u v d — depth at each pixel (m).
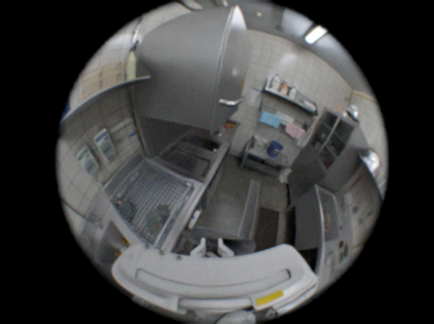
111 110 0.271
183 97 0.349
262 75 1.031
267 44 0.597
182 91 0.330
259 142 1.504
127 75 0.178
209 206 1.346
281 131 1.515
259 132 1.696
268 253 0.068
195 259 0.063
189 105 0.369
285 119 1.265
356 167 0.394
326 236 0.494
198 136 1.212
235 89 0.503
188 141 1.307
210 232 0.143
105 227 0.213
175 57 0.218
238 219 1.255
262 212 1.363
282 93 1.002
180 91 0.332
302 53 0.438
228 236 0.140
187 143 1.185
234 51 0.232
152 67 0.253
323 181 0.805
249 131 1.756
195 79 0.284
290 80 0.898
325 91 0.663
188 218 0.500
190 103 0.361
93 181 0.225
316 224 0.547
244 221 1.241
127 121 0.440
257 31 0.442
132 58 0.125
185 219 0.487
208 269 0.052
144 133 0.614
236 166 2.031
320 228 0.460
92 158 0.195
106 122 0.269
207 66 0.239
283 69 0.823
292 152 1.665
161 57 0.214
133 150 0.586
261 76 1.048
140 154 0.651
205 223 1.151
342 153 0.530
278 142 1.668
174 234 0.406
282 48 0.550
